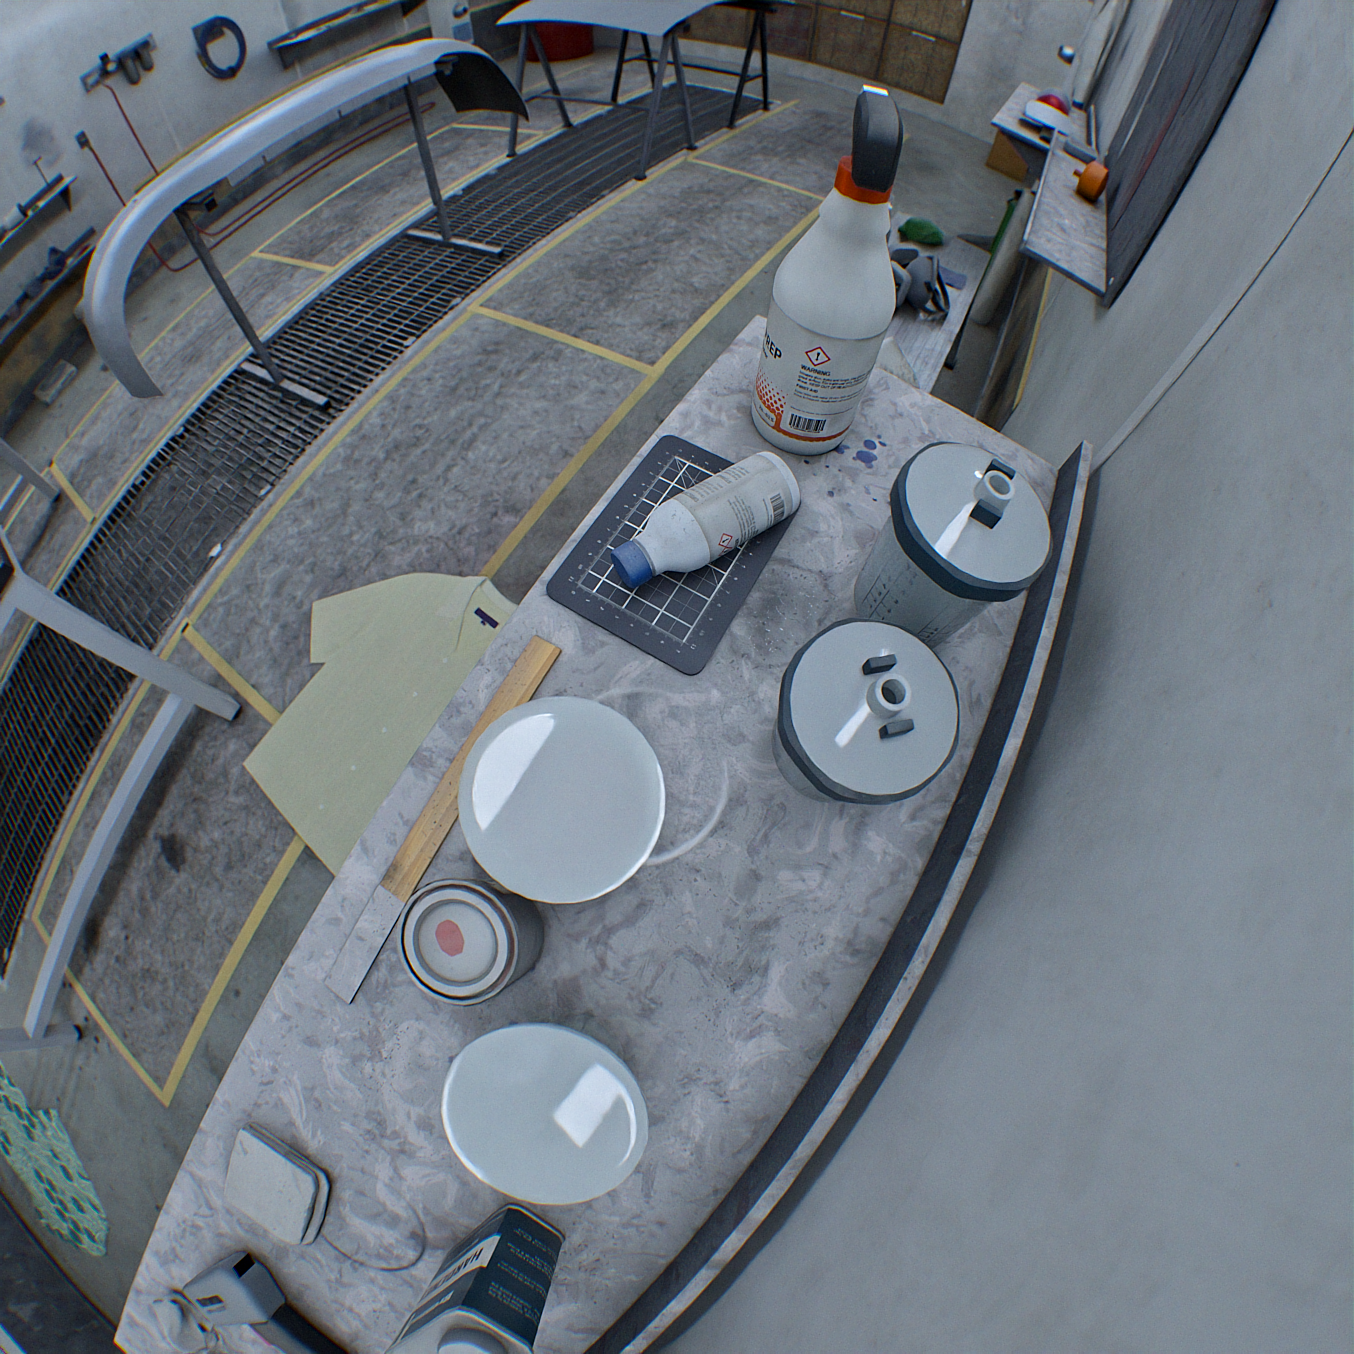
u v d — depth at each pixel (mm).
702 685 425
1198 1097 101
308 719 1331
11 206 1088
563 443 1627
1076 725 327
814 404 435
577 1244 279
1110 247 618
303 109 982
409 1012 339
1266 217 209
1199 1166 81
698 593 447
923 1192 186
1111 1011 167
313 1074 315
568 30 2847
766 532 467
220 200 2268
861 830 391
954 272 1265
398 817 387
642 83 2824
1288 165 168
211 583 1465
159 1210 775
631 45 3224
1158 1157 98
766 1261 235
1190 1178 81
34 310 1593
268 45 1711
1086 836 257
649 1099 325
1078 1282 83
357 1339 218
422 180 2284
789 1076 331
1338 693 122
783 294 366
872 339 375
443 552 1500
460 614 1432
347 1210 274
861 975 356
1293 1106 65
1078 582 421
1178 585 267
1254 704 171
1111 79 1085
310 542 1511
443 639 1411
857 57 2675
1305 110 126
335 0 1782
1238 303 253
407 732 1328
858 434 510
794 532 471
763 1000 350
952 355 1736
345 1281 245
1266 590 184
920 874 380
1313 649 143
